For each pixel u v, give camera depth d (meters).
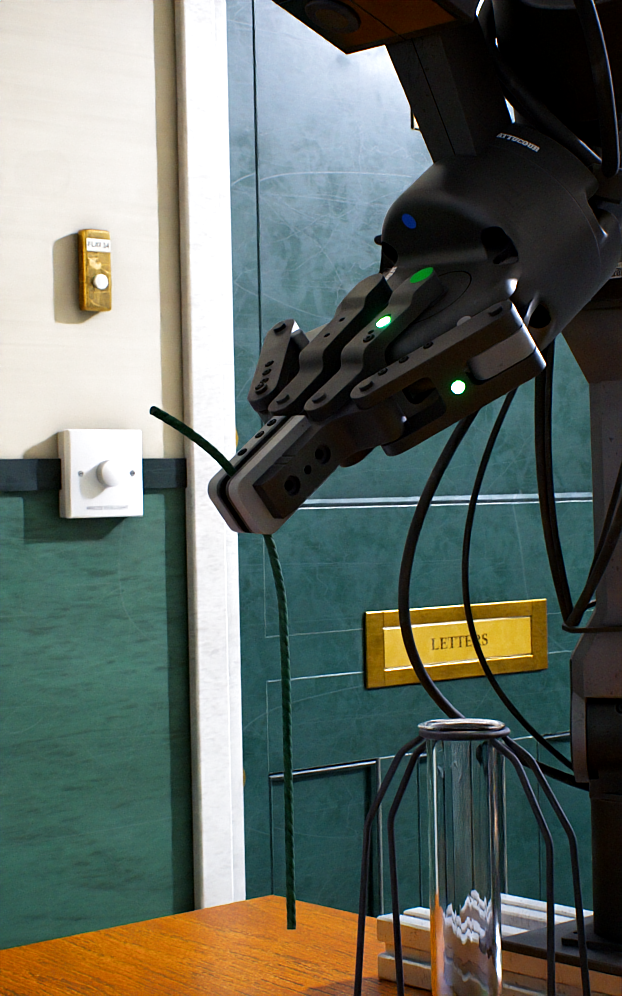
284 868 2.140
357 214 2.219
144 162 1.883
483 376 0.599
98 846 1.841
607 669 1.080
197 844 1.905
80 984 1.204
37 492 1.799
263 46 2.130
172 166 1.905
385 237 0.672
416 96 0.657
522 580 2.378
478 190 0.637
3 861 1.772
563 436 2.445
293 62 2.158
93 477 1.814
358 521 2.201
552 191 0.642
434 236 0.653
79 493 1.804
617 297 0.995
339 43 0.660
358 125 2.221
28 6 1.798
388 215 0.664
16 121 1.788
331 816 2.185
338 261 2.200
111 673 1.852
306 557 2.150
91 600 1.838
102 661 1.845
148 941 1.317
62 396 1.818
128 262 1.869
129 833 1.864
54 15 1.816
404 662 2.244
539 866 2.398
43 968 1.247
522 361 0.597
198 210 1.905
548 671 2.407
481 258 0.639
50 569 1.808
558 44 0.635
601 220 0.656
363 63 2.227
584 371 1.050
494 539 2.346
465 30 0.642
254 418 2.103
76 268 1.830
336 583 2.179
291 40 2.157
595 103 0.650
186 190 1.898
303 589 2.147
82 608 1.831
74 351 1.828
